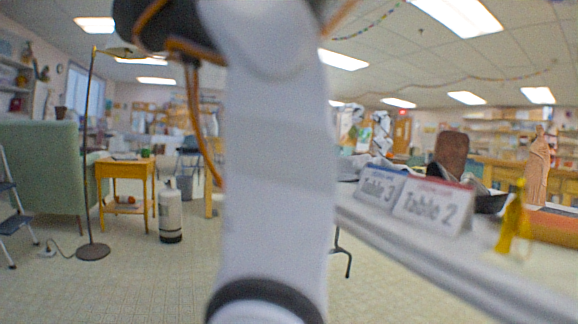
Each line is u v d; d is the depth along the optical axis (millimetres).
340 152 6580
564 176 1101
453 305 1080
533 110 3883
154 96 7110
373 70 4350
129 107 6808
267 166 214
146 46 263
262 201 225
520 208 200
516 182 1477
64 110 2989
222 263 237
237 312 200
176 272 1261
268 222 227
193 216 2242
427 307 1092
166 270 1257
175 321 870
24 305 573
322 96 185
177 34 232
